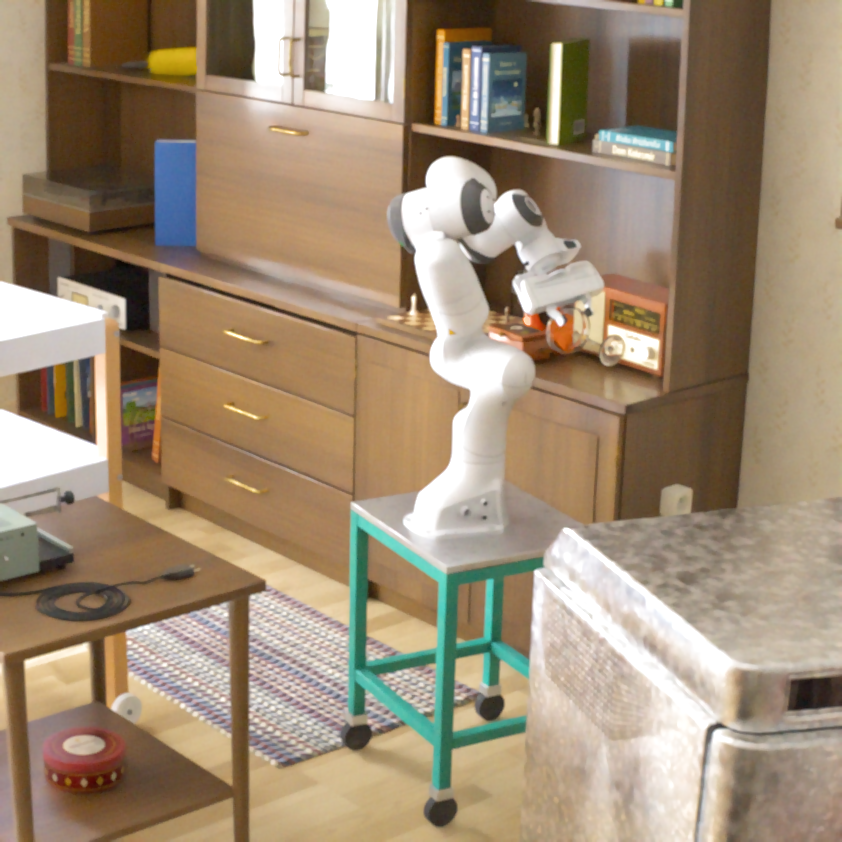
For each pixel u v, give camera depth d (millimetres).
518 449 4329
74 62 5889
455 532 3754
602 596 2589
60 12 5919
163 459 5510
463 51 4521
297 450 4991
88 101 6078
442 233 3596
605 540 2641
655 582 2489
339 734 4165
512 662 4115
